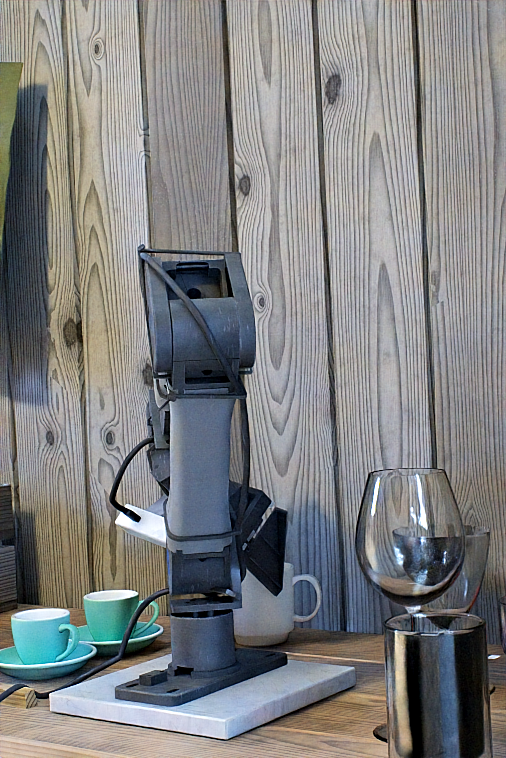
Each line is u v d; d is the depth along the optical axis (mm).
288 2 1641
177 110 1738
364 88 1589
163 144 1753
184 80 1730
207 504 1272
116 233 1802
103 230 1814
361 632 1622
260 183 1674
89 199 1825
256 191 1678
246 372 1204
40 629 1445
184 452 1233
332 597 1642
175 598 1773
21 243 1896
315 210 1632
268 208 1669
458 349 1537
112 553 1829
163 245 1760
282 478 1674
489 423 1520
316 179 1630
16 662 1498
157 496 1783
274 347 1673
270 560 1526
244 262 1692
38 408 1891
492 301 1512
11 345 1924
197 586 1321
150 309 1196
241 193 1690
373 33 1579
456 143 1528
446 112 1533
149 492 1790
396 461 1587
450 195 1534
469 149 1519
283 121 1652
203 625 1297
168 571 1345
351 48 1596
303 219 1642
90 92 1816
